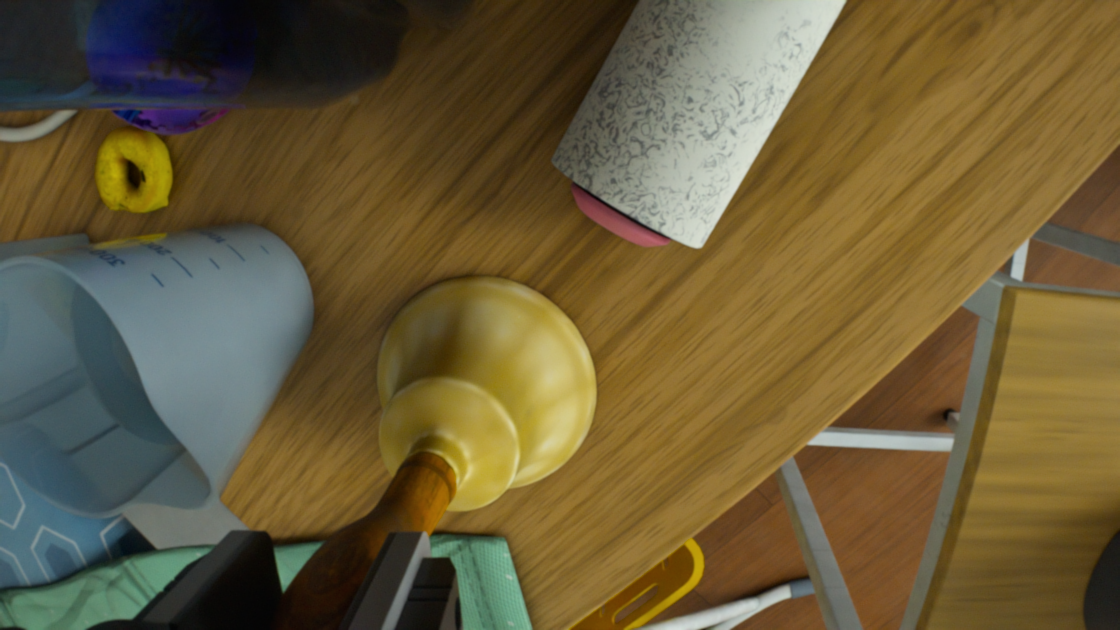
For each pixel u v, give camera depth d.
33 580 0.312
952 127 0.207
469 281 0.238
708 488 0.252
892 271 0.222
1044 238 0.805
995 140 0.206
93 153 0.248
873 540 1.176
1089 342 0.335
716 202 0.185
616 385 0.246
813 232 0.223
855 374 0.234
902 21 0.201
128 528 0.317
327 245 0.246
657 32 0.170
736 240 0.227
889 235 0.220
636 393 0.246
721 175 0.180
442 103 0.227
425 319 0.234
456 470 0.184
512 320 0.229
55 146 0.250
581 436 0.247
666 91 0.170
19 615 0.321
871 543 1.178
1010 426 0.354
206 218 0.249
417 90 0.227
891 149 0.212
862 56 0.206
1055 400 0.346
